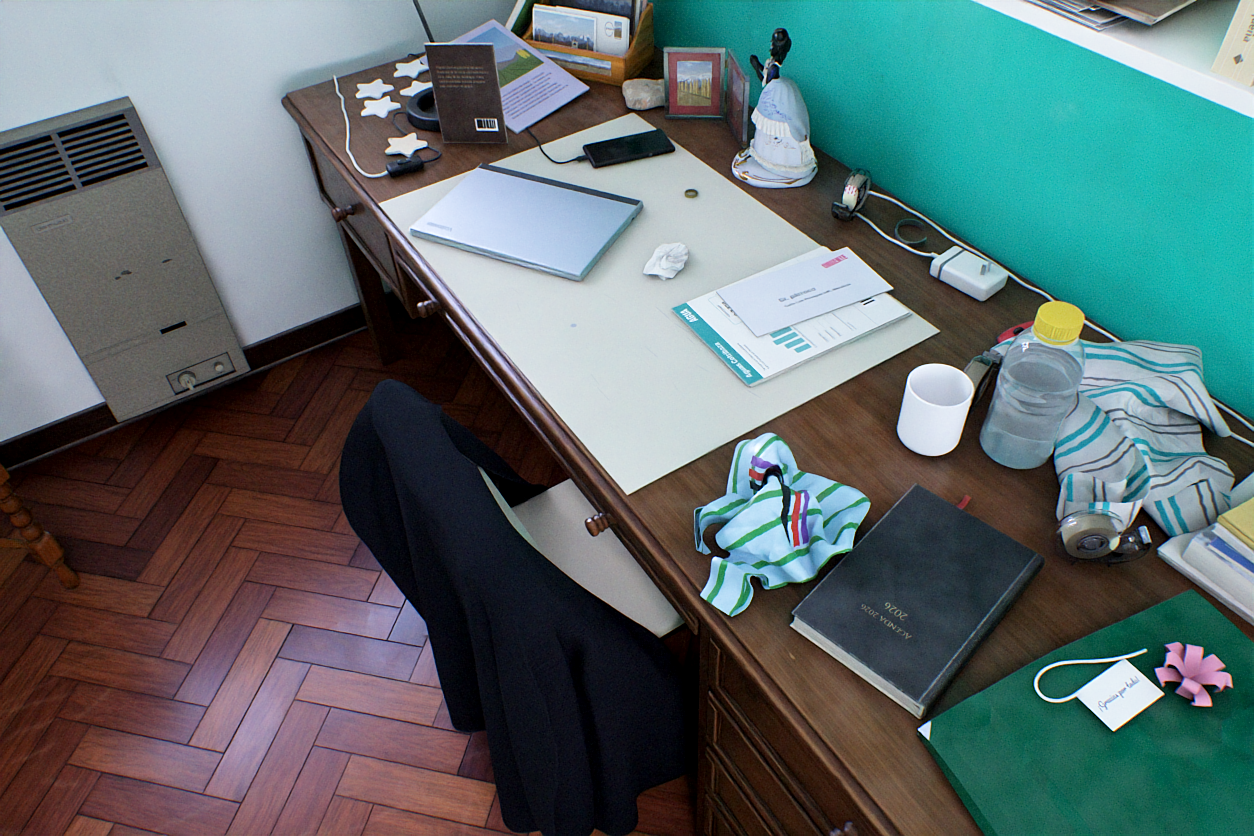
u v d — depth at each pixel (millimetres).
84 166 1986
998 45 1359
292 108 1981
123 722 1812
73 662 1910
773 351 1354
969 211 1535
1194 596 992
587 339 1401
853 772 933
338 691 1835
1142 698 907
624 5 1961
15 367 2165
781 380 1320
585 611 1167
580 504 1550
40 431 2277
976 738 918
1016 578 1047
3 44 1793
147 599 2009
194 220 2186
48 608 2005
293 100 1986
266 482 2225
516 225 1588
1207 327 1260
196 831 1659
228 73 2038
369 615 1954
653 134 1786
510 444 2272
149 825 1671
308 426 2349
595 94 1939
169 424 2377
